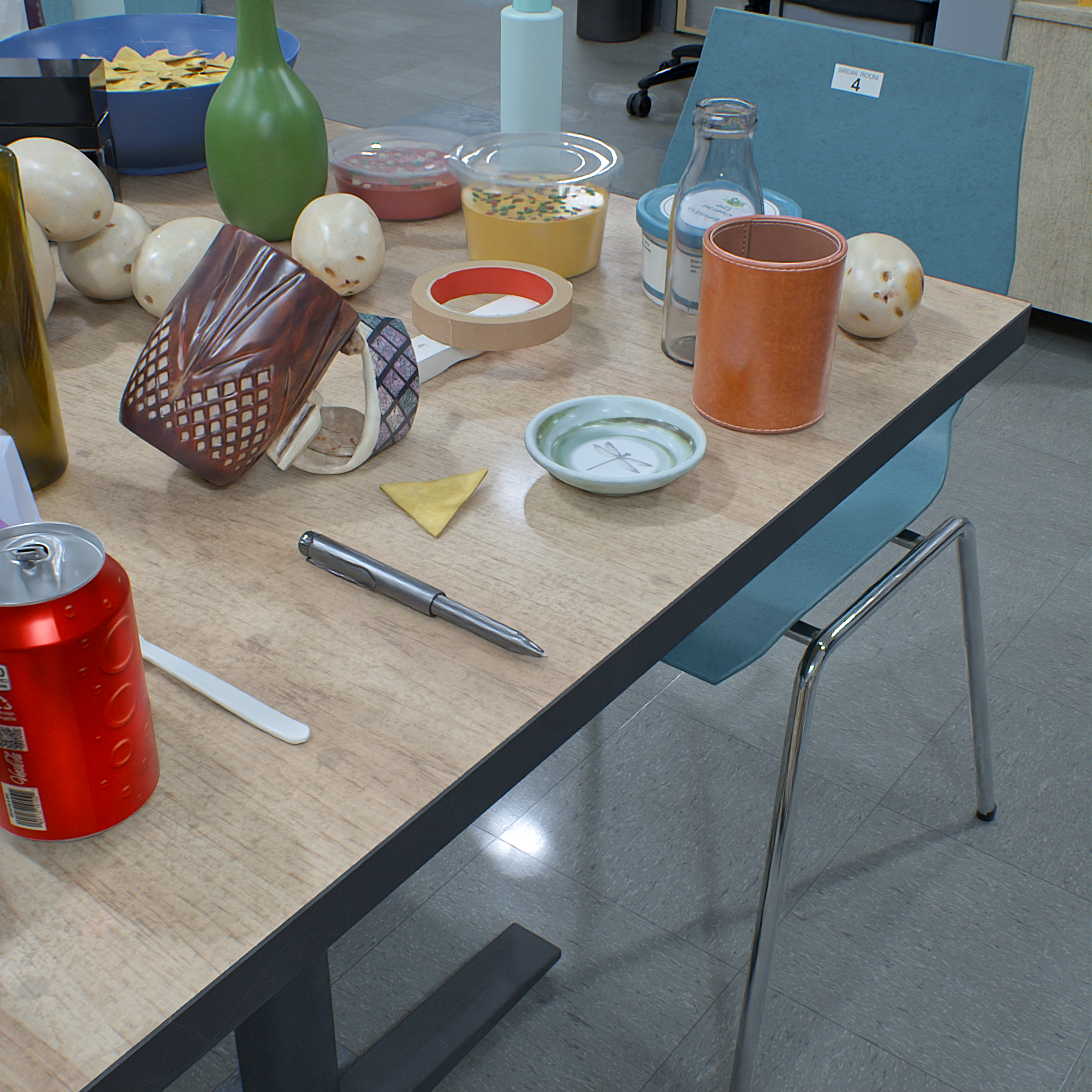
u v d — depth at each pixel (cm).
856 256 92.3
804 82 142.1
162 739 60.7
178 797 57.8
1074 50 240.7
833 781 170.0
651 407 81.9
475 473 78.1
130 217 95.4
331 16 476.5
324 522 75.2
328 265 95.2
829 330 81.8
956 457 235.2
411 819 57.1
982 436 241.4
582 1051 137.7
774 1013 141.8
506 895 154.2
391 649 66.2
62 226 90.3
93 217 90.8
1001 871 158.2
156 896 53.4
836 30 139.0
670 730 177.2
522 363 91.2
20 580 51.5
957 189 134.9
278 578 70.8
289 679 64.2
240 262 73.0
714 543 74.1
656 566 72.2
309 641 66.6
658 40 456.7
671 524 75.5
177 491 77.5
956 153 134.3
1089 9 237.8
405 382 81.6
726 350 81.9
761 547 75.9
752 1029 127.1
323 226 95.5
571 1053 137.5
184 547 73.0
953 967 146.9
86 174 90.0
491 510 76.4
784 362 81.3
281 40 126.0
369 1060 131.4
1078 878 157.5
